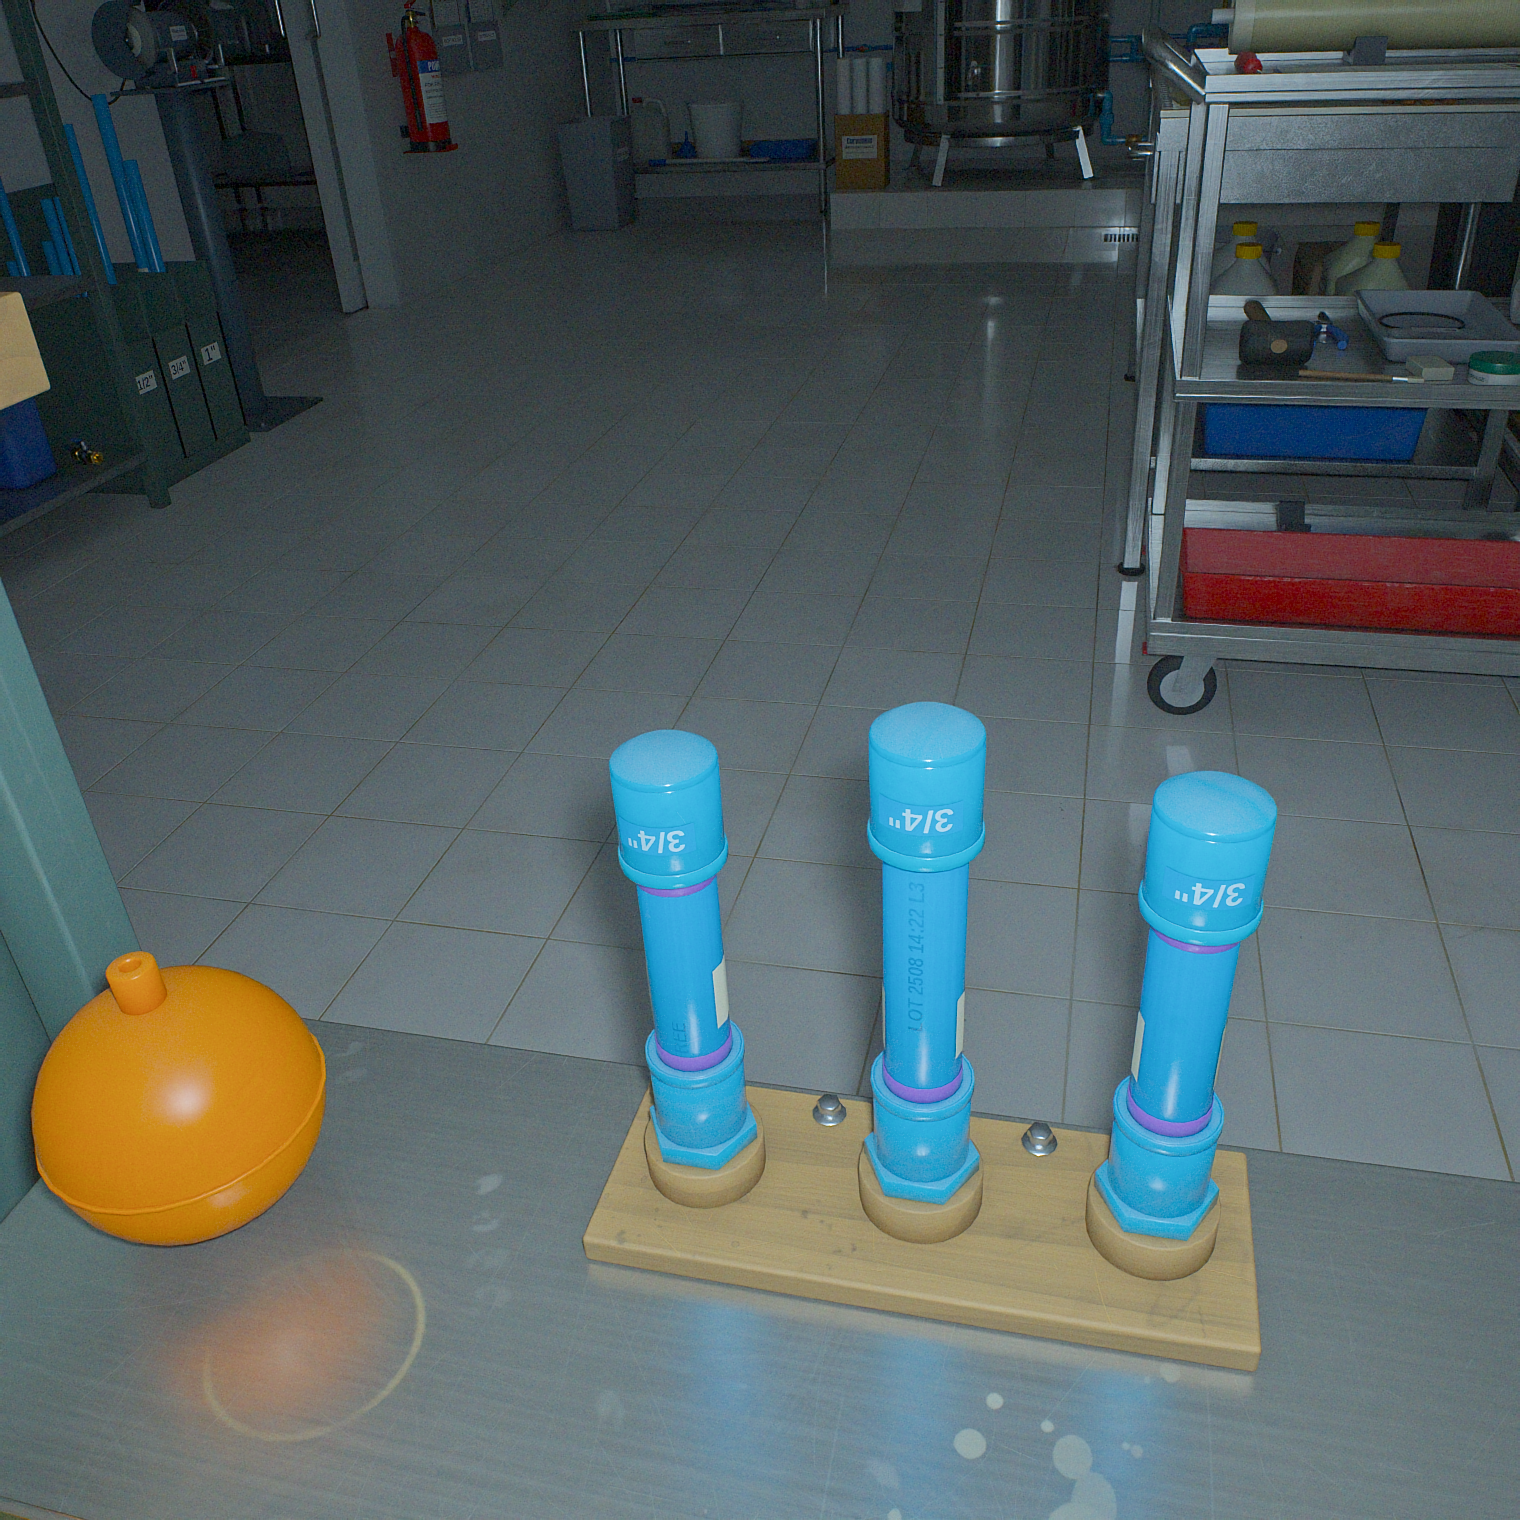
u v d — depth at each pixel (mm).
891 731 367
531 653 2269
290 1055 466
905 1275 444
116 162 3073
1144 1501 385
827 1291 446
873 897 1629
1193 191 1970
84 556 2796
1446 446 2281
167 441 3140
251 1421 422
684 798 389
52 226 3002
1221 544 1978
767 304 4522
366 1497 398
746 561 2569
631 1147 499
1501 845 1650
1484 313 1864
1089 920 1568
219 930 1640
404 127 4691
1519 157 2001
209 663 2307
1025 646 2193
